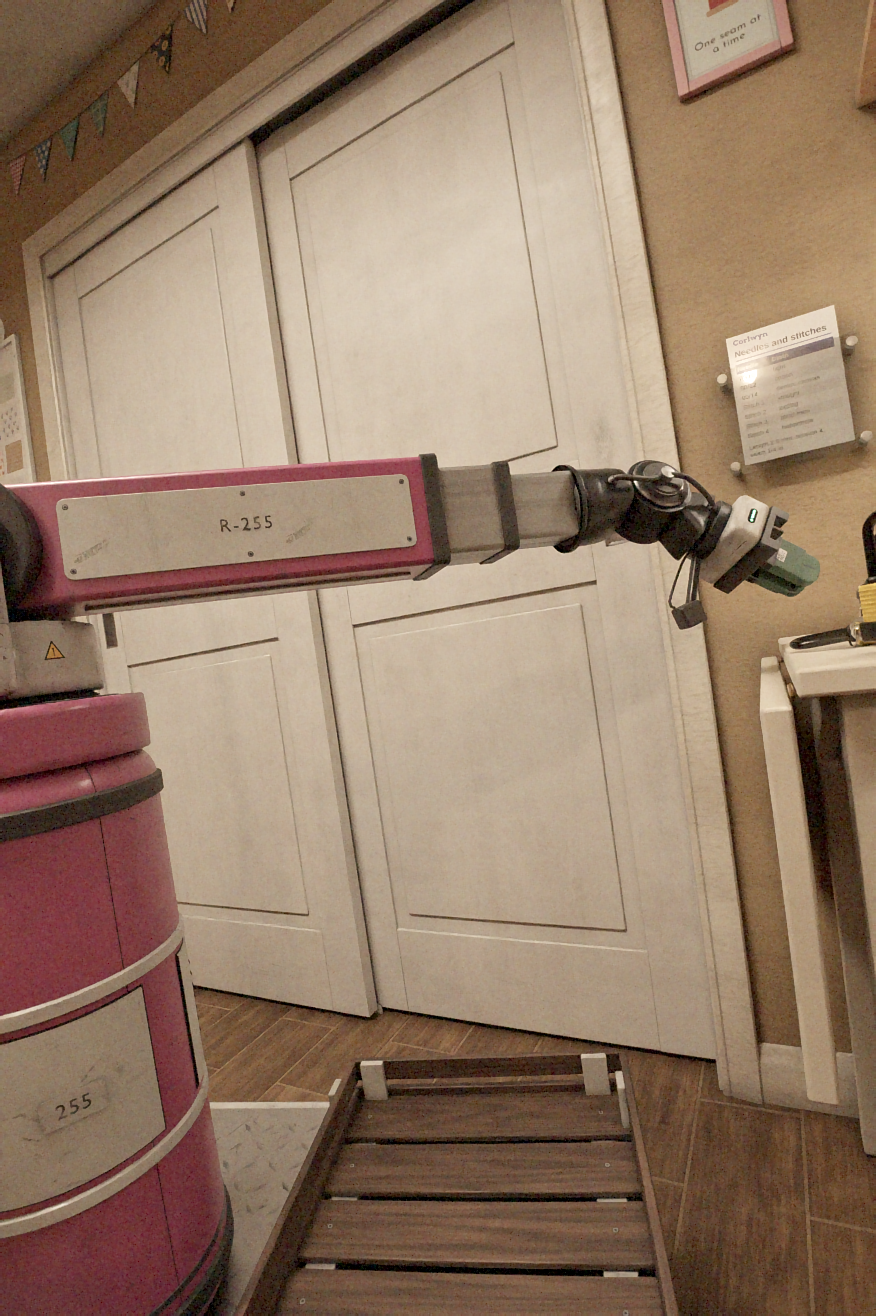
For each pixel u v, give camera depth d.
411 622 1.321
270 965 1.516
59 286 1.712
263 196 1.415
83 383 1.689
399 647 1.333
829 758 0.676
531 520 0.621
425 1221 0.569
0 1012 0.432
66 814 0.460
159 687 1.632
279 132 1.382
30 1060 0.435
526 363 1.161
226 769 1.538
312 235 1.362
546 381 1.146
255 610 1.455
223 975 1.597
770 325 0.891
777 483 0.930
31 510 0.500
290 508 0.548
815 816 0.938
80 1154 0.445
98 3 1.429
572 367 1.120
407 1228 0.564
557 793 1.193
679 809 1.089
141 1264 0.465
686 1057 1.123
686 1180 0.868
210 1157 0.548
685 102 0.946
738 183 0.923
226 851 1.560
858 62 0.841
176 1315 0.477
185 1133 0.511
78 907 0.462
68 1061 0.446
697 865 1.013
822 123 0.867
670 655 1.010
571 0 1.003
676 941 1.107
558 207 1.110
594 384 1.105
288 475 0.549
